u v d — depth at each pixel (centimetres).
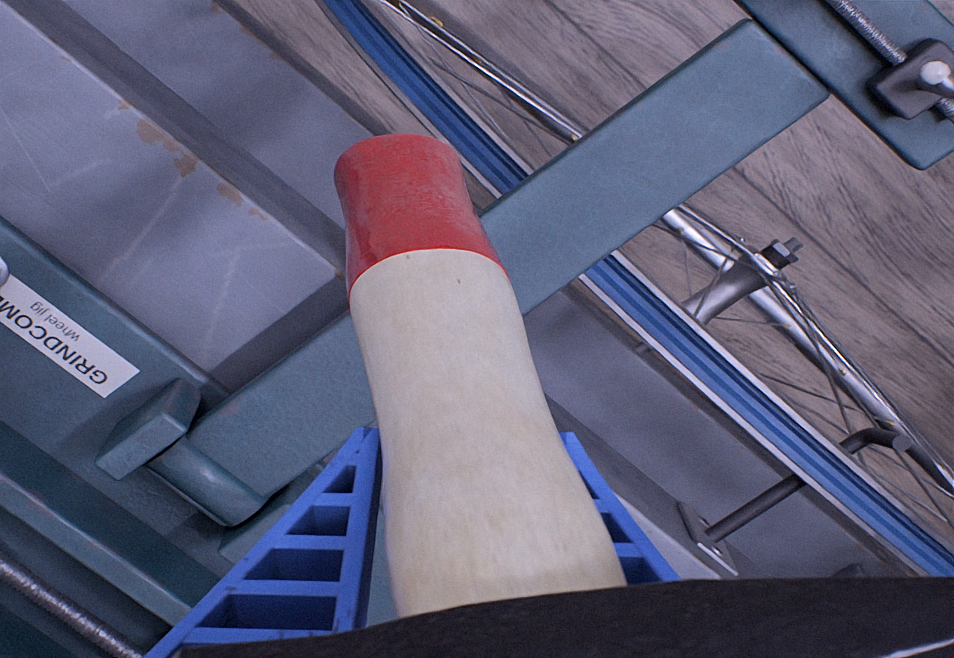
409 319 30.3
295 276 60.1
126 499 62.6
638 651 17.6
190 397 59.3
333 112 104.0
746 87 53.2
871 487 67.1
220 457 58.2
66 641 65.1
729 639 17.7
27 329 59.7
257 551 25.7
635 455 114.0
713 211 152.6
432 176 40.8
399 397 27.2
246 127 104.3
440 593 20.3
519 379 27.6
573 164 54.1
